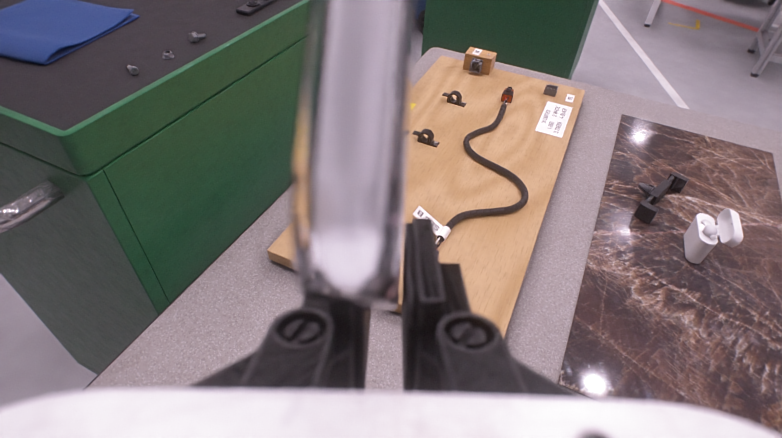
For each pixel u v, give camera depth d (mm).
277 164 748
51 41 563
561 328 544
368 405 52
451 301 104
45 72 533
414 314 93
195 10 679
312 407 51
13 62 546
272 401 52
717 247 647
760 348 534
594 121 872
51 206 535
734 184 751
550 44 1933
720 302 579
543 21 1889
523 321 548
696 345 533
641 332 543
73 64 550
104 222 496
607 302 571
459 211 644
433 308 91
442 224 624
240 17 669
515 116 826
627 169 766
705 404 483
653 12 3085
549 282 592
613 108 909
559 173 754
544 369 506
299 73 718
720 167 782
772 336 547
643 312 563
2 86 508
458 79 915
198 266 652
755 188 746
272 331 85
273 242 619
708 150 816
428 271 100
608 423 51
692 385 498
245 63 600
